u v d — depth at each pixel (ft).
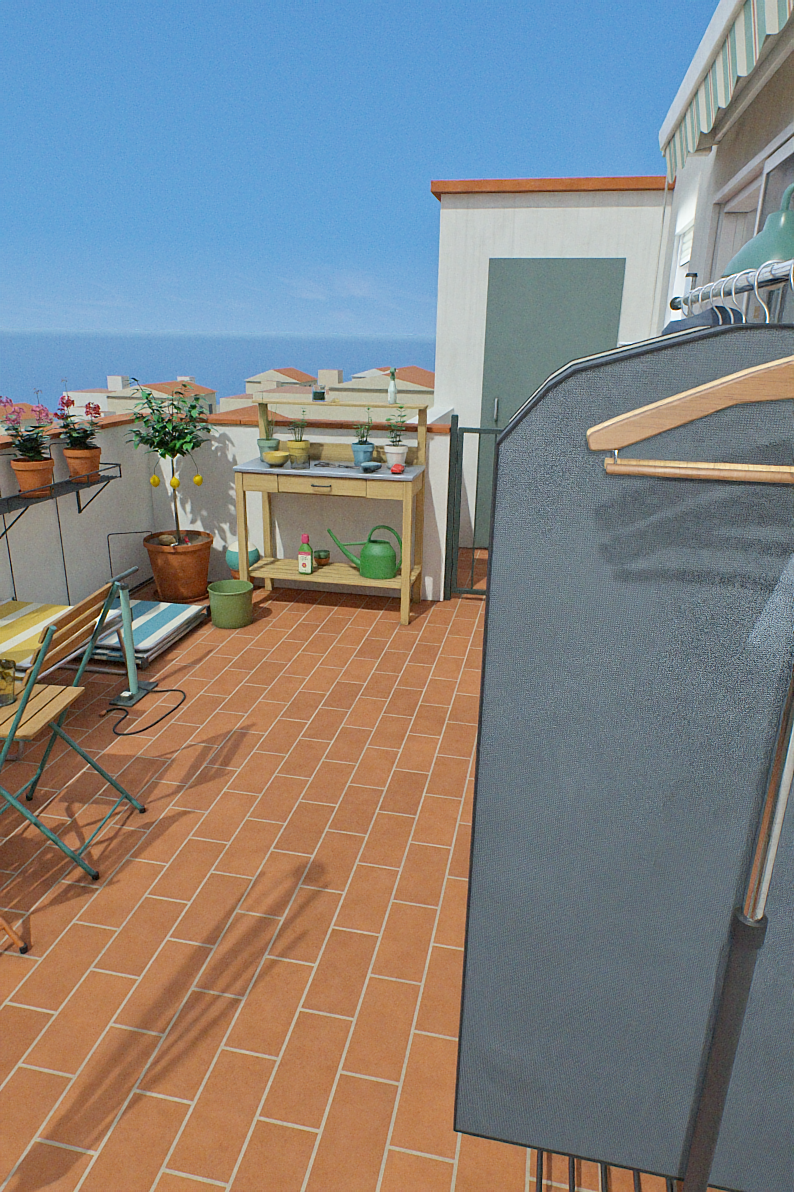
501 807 3.419
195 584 15.168
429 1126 5.232
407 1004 6.181
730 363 2.651
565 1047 3.801
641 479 2.837
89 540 14.073
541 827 3.399
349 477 13.530
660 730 3.135
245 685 11.692
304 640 13.438
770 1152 3.738
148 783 9.124
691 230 14.372
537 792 3.349
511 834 3.457
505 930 3.626
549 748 3.270
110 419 14.732
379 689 11.641
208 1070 5.600
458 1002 6.208
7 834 8.162
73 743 8.367
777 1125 3.663
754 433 2.702
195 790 9.002
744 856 3.252
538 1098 3.940
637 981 3.577
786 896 3.272
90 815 8.505
